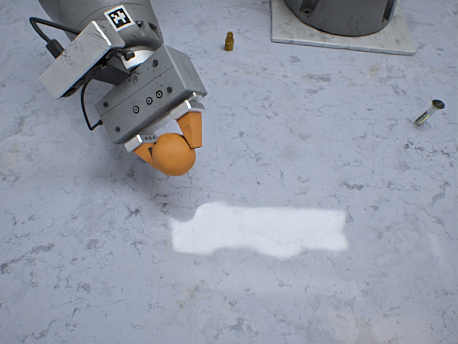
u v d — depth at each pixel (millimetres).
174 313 356
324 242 409
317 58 570
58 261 372
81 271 369
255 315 362
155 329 347
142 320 350
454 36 632
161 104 319
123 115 343
